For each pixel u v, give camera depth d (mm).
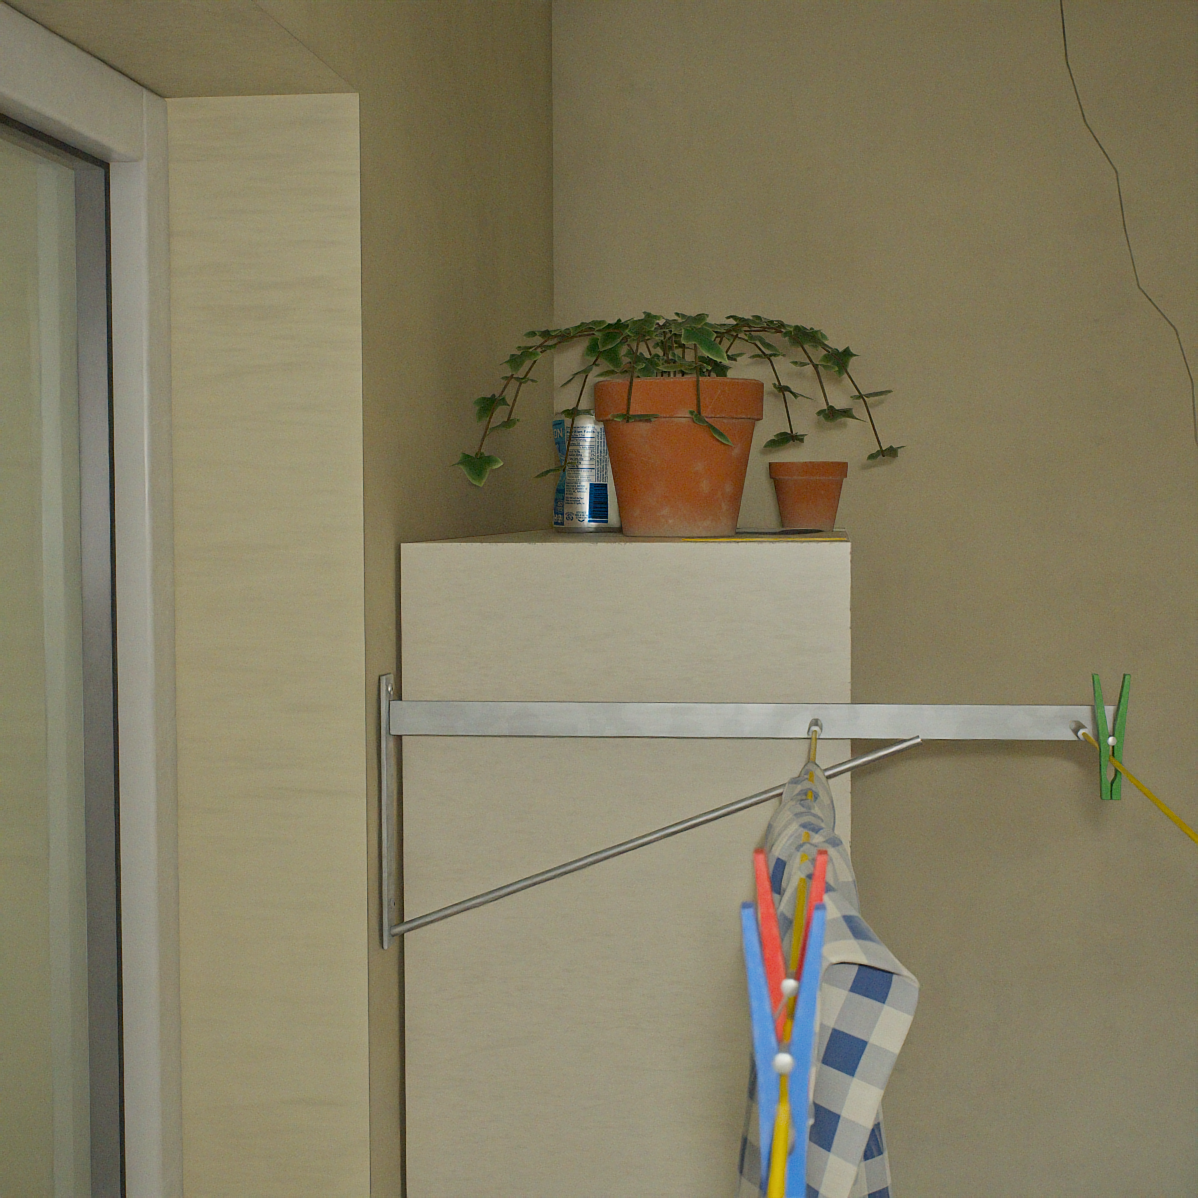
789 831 932
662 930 1471
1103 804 2275
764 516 2301
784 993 587
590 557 1464
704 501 1663
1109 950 2281
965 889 2296
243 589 1396
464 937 1488
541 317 2220
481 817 1482
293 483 1389
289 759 1398
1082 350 2254
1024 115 2249
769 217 2285
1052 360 2258
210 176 1385
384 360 1446
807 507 1912
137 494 1349
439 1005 1492
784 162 2280
